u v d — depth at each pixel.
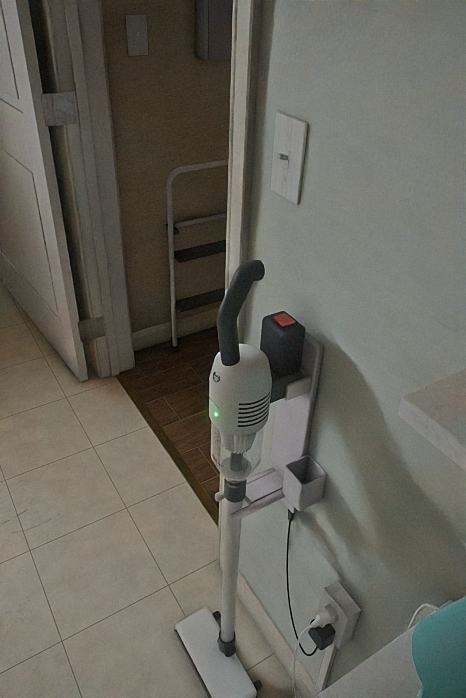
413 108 0.590
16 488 1.811
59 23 1.534
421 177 0.607
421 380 0.697
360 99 0.650
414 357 0.696
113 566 1.598
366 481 0.864
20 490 1.805
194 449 1.976
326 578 1.075
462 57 0.526
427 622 0.442
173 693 1.333
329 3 0.648
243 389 0.813
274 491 1.055
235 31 0.804
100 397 2.183
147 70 1.843
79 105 1.664
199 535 1.690
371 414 0.804
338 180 0.722
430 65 0.557
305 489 0.942
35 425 2.046
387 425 0.780
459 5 0.513
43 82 1.766
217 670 1.332
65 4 1.509
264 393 0.833
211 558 1.629
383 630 0.949
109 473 1.875
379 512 0.858
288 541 1.154
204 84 1.973
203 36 1.822
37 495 1.791
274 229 0.882
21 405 2.131
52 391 2.202
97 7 1.562
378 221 0.681
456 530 0.721
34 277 2.281
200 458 1.942
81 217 1.865
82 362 2.189
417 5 0.551
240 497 1.002
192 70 1.924
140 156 1.988
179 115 1.985
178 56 1.873
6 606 1.492
